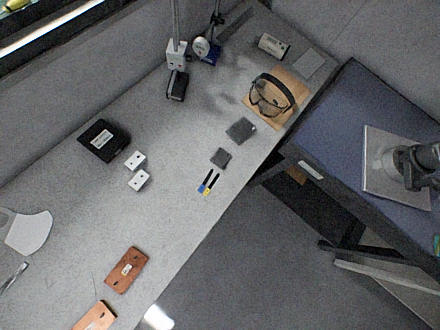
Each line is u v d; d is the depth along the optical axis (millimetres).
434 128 927
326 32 976
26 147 598
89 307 567
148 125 753
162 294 1283
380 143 821
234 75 887
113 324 565
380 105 911
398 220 756
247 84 885
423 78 866
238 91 866
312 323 1380
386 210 759
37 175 642
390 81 953
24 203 613
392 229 753
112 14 540
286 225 1548
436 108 914
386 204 767
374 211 751
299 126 820
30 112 538
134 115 755
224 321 1297
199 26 885
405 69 883
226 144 784
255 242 1472
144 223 653
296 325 1360
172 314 1261
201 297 1314
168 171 715
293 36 1020
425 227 763
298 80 935
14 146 565
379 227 796
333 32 957
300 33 1036
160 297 1276
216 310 1307
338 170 775
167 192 694
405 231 747
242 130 805
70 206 632
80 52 539
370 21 842
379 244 1449
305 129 805
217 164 745
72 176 658
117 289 580
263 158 793
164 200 685
